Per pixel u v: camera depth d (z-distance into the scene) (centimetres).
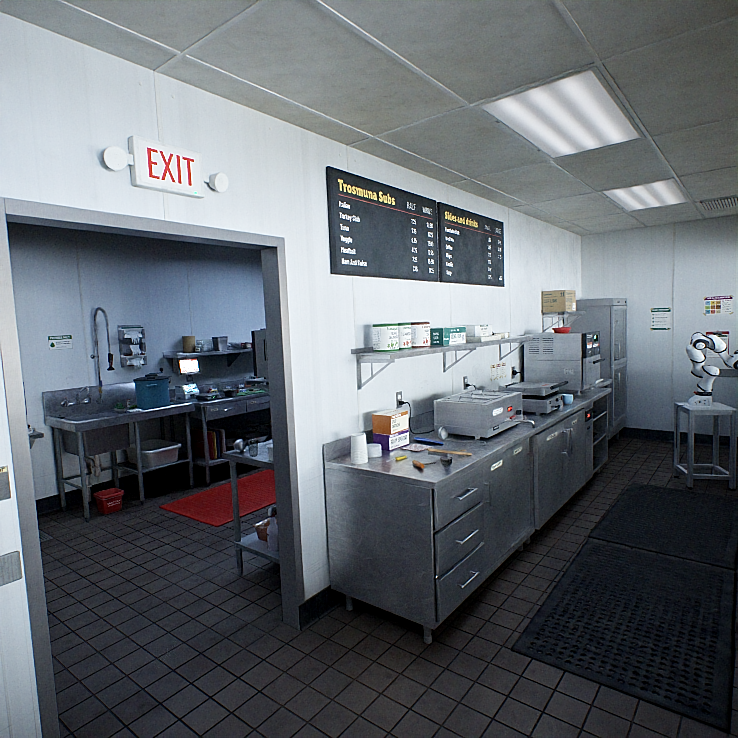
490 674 237.7
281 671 245.8
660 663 240.3
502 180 393.3
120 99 195.6
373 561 273.2
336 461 287.7
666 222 611.7
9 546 170.0
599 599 296.1
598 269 677.7
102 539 412.9
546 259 580.4
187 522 441.8
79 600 319.5
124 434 480.9
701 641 253.3
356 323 311.9
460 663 246.2
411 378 362.6
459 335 378.1
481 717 212.3
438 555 249.5
